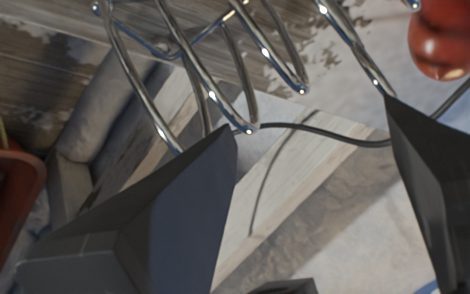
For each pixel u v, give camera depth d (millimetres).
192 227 160
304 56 420
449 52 363
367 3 399
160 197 145
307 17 393
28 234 1740
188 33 372
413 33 379
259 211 886
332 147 793
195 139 1299
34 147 1498
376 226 1160
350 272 1224
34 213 1629
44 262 128
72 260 127
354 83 459
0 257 1611
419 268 1220
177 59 386
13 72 1300
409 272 1225
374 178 1124
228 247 928
